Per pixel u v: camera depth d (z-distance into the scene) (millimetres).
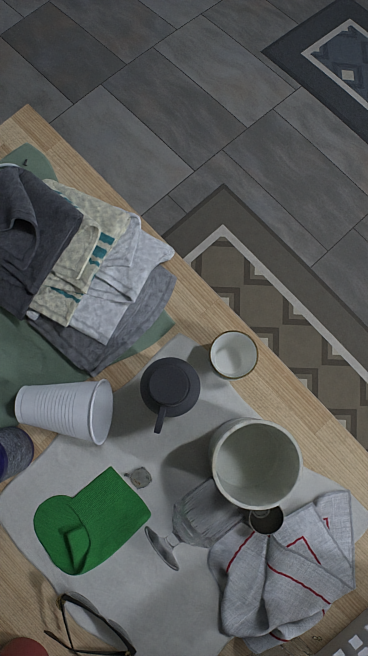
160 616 648
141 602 652
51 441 694
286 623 615
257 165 1833
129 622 647
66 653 639
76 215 647
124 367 711
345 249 1770
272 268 1753
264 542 662
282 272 1750
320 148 1842
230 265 1758
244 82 1899
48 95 1905
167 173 1832
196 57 1924
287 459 615
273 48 1920
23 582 659
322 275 1754
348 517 667
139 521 662
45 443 694
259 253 1764
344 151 1839
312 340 1706
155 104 1886
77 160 769
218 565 646
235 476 674
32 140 778
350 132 1854
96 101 1894
